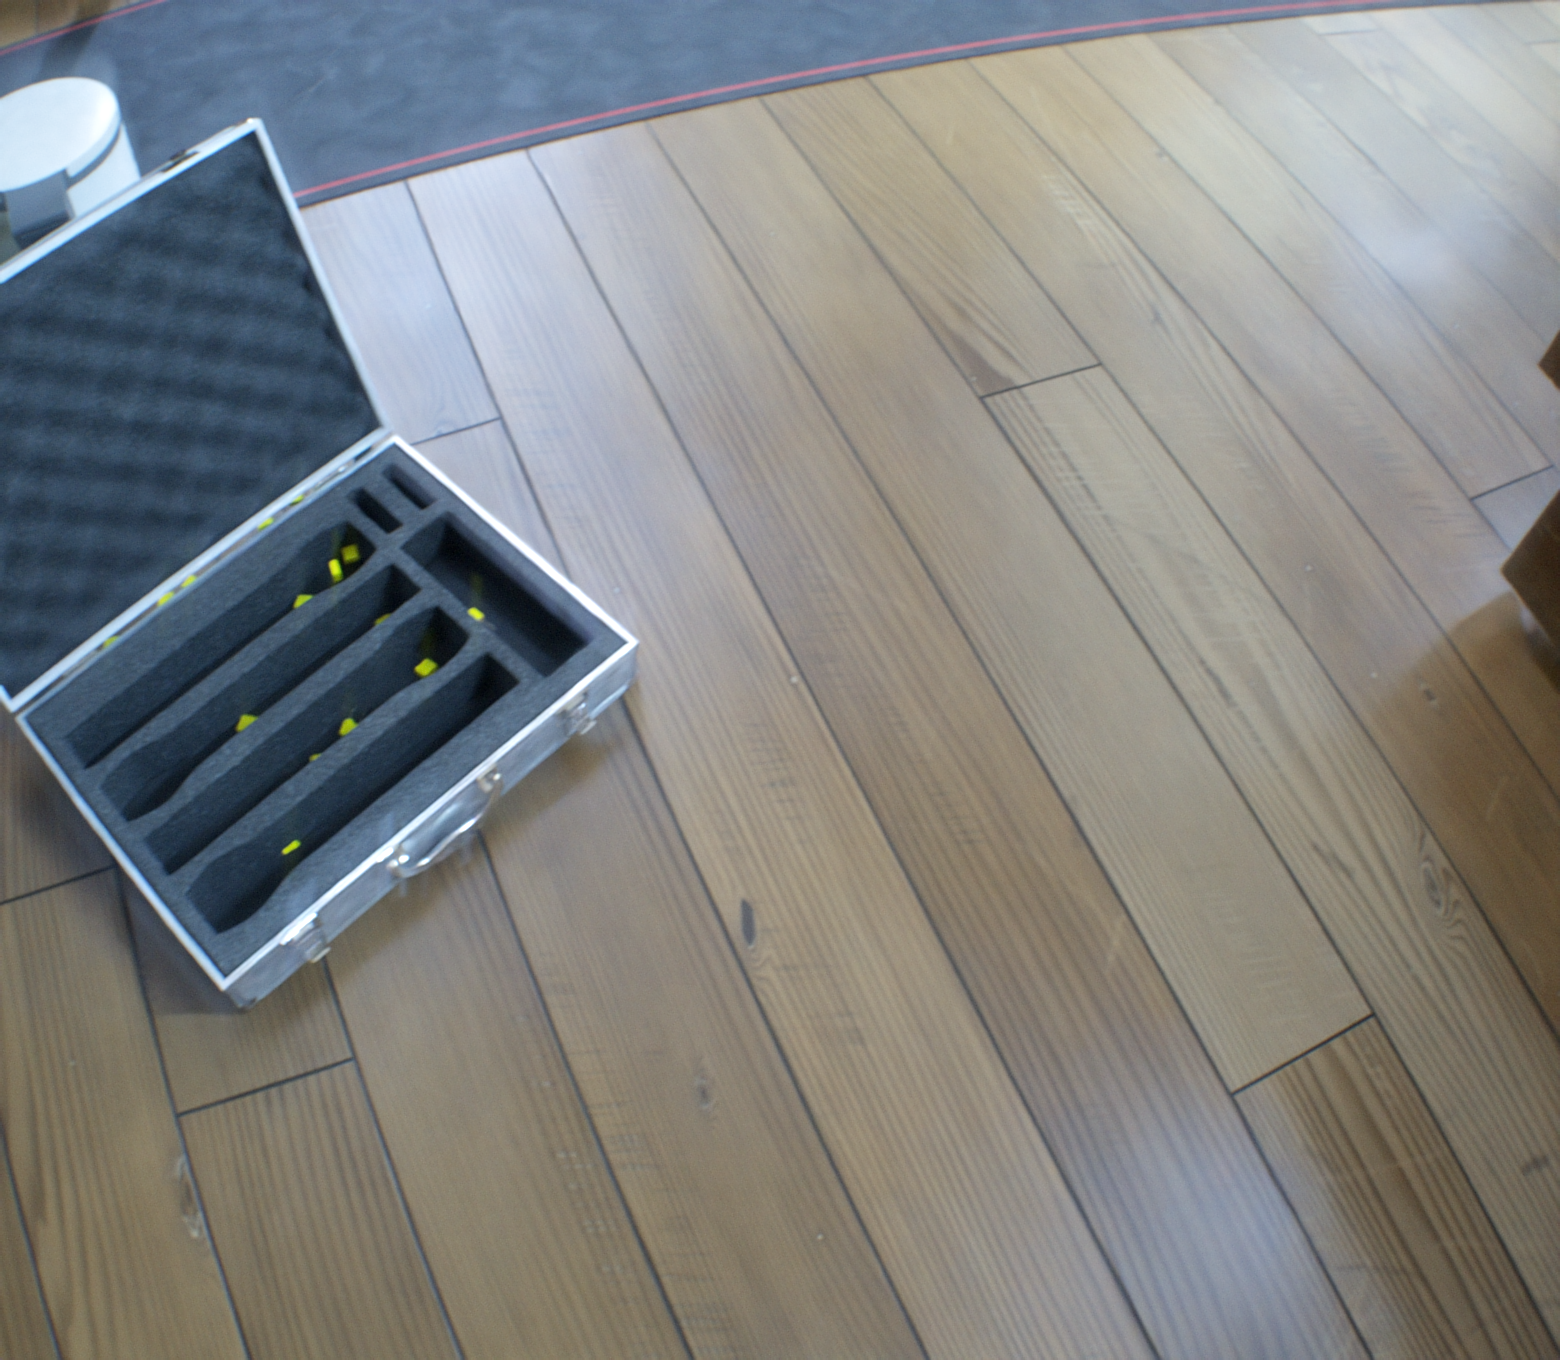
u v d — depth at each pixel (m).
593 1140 0.880
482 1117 0.884
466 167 1.432
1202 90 1.598
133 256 0.922
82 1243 0.805
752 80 1.537
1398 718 1.094
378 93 1.504
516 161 1.439
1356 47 1.707
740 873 0.996
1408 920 0.990
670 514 1.175
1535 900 1.001
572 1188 0.861
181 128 1.466
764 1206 0.861
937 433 1.241
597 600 1.123
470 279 1.330
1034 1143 0.891
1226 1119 0.901
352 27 1.589
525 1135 0.879
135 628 1.019
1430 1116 0.901
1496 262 1.455
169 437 1.006
